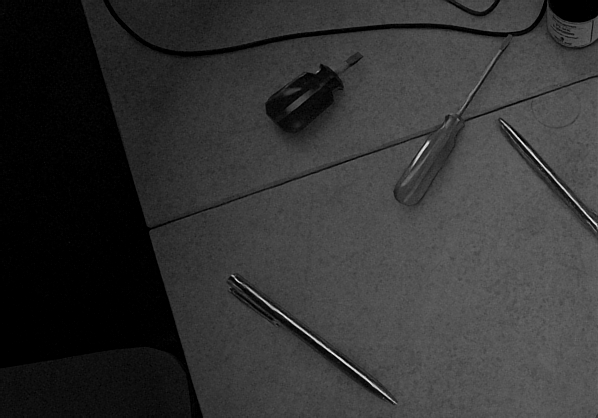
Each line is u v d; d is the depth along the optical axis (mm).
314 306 439
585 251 455
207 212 452
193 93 474
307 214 455
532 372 433
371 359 431
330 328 435
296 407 422
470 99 471
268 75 480
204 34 486
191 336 431
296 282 442
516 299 445
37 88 1438
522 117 479
